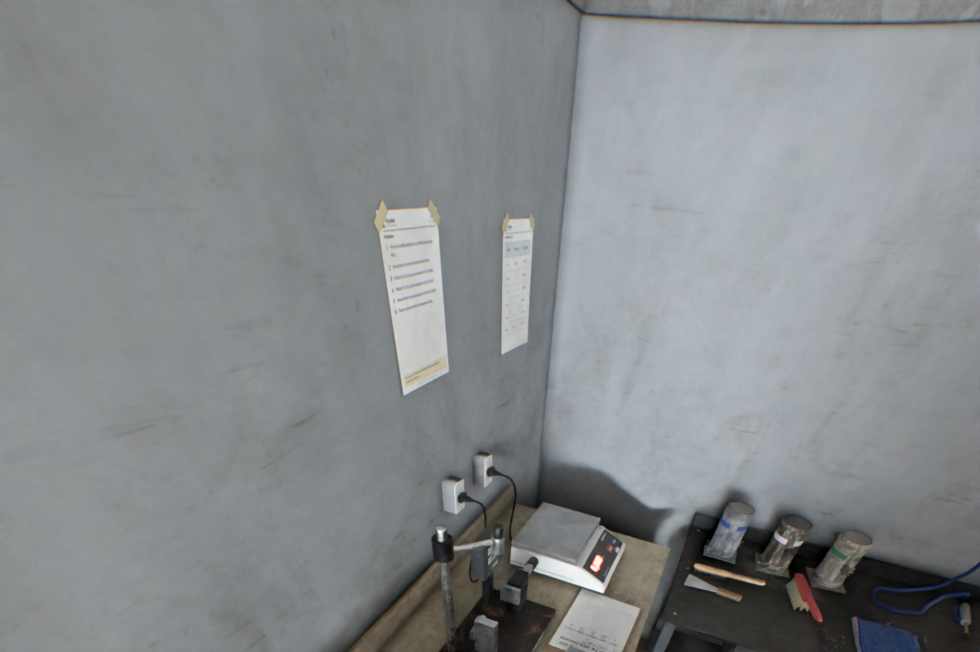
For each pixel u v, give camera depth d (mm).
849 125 1174
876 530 1765
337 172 716
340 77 680
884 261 1296
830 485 1716
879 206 1237
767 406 1619
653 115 1273
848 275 1337
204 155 558
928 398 1454
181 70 521
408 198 861
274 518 811
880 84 1125
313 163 678
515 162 1141
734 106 1215
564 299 1626
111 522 584
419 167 863
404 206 858
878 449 1588
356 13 678
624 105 1281
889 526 1740
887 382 1462
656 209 1388
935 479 1589
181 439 627
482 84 952
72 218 476
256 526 782
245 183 605
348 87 695
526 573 1326
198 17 524
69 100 457
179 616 709
